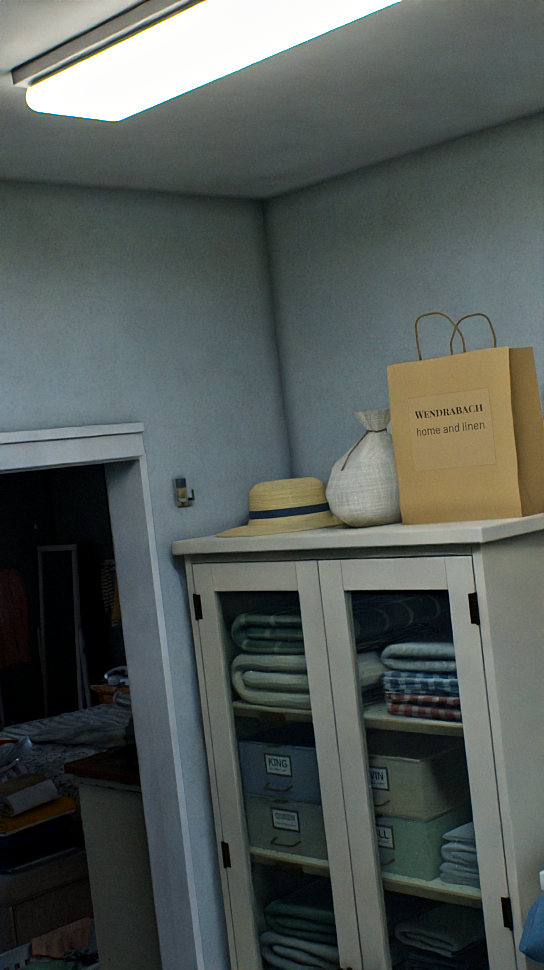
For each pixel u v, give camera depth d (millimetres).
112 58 1728
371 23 1854
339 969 2501
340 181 2871
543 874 2117
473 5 1826
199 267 2900
